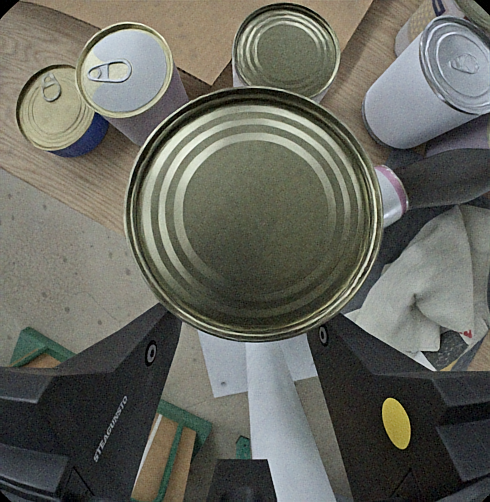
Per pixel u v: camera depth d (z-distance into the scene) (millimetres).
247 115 84
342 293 83
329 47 186
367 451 72
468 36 186
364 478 73
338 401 90
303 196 83
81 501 51
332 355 94
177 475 852
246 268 81
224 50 272
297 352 1115
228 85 289
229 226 81
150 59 201
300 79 187
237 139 82
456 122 209
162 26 266
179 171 82
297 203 82
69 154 275
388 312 283
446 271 279
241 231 81
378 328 290
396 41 282
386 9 284
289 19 183
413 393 55
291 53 185
